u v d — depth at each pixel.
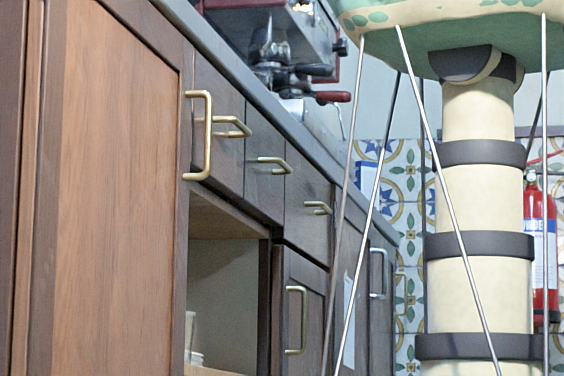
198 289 2.610
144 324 1.782
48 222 1.452
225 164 2.185
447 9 1.764
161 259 1.861
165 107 1.895
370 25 1.822
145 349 1.784
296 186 2.730
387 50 1.877
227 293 2.596
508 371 1.755
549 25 1.779
